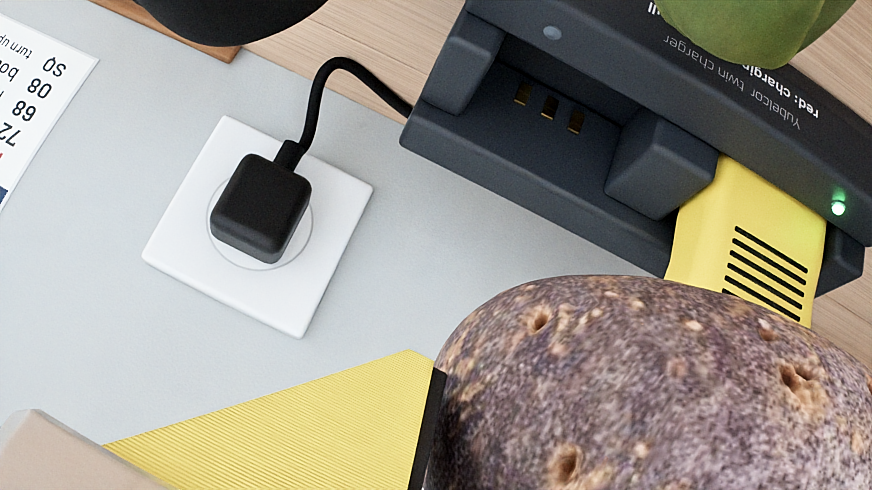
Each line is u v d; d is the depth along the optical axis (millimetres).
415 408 71
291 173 330
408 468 64
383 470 62
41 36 351
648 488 64
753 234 250
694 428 65
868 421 67
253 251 323
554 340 75
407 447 66
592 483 65
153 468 51
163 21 221
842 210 245
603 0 229
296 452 59
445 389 82
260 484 54
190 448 54
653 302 77
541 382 73
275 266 338
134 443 51
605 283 82
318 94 350
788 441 64
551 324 77
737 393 67
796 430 64
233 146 352
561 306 79
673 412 66
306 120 352
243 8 213
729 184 255
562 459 69
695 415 66
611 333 74
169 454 52
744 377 68
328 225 352
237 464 55
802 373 71
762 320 76
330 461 60
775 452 63
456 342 85
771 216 255
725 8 173
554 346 75
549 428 70
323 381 68
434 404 75
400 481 62
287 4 221
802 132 236
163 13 214
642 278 85
